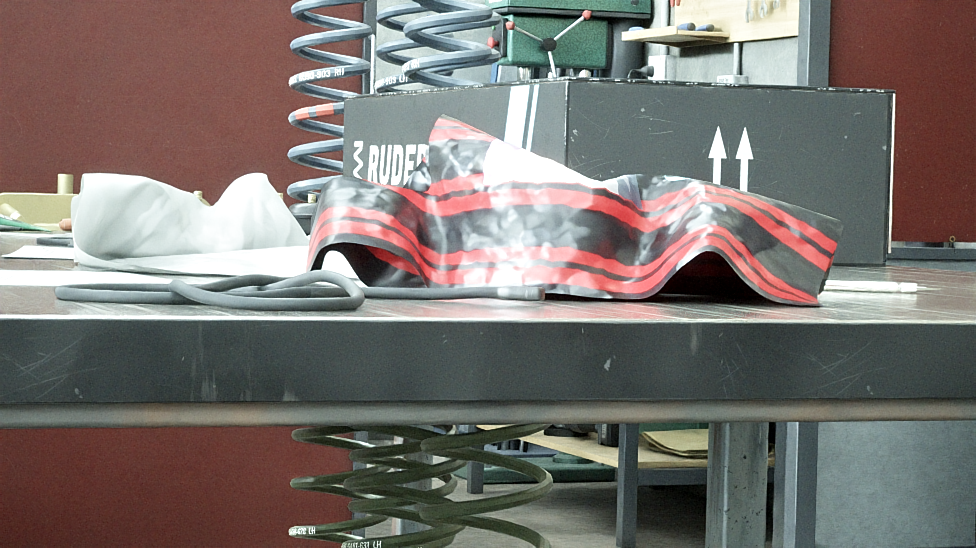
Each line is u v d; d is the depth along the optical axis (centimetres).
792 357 129.7
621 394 126.7
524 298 139.5
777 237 147.6
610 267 146.1
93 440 458.8
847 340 130.7
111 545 460.8
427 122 254.0
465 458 306.9
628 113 220.4
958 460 530.2
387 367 122.6
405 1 884.5
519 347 124.8
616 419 127.6
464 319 124.0
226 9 464.4
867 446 522.3
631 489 634.8
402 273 152.1
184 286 127.4
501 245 147.2
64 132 454.6
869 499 522.9
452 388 123.8
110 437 459.9
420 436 324.8
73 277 160.2
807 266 147.9
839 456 520.0
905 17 521.4
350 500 476.9
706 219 145.2
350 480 314.8
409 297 141.3
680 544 643.9
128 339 118.5
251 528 470.2
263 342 120.6
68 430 457.1
